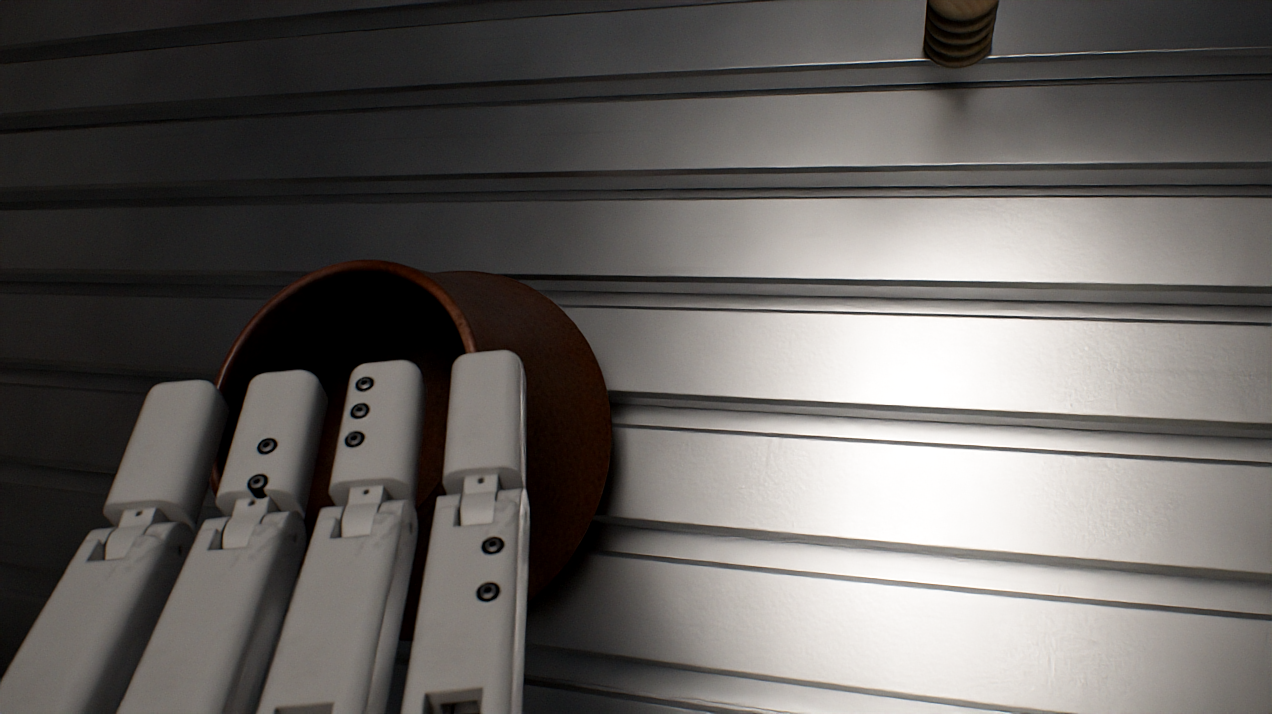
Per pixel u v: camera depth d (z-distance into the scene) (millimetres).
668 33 288
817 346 242
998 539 215
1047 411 221
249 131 322
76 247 326
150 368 299
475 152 292
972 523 217
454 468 147
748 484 234
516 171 285
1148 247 227
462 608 124
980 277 236
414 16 326
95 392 301
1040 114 247
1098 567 211
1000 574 223
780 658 219
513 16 320
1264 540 200
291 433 154
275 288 310
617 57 290
